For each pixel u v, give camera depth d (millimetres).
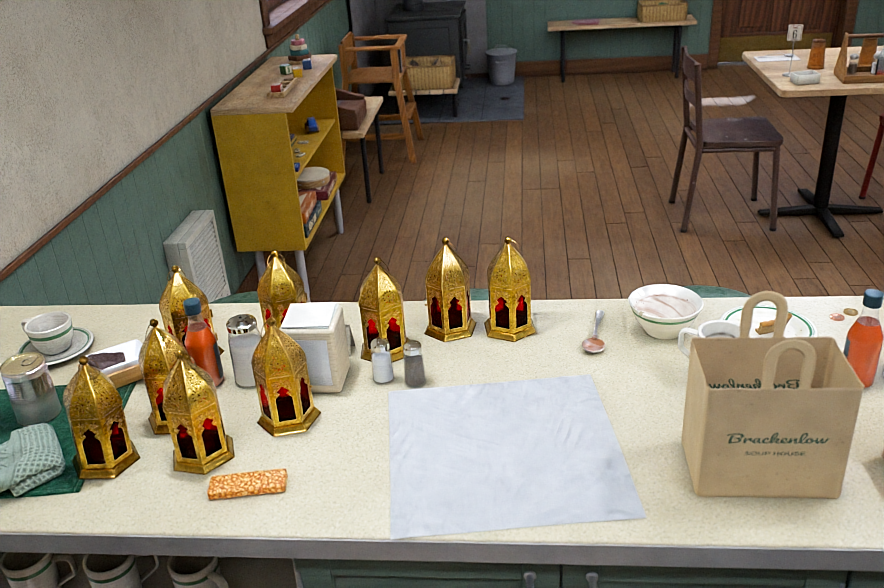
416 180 5070
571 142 5523
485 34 6954
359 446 1378
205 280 3094
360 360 1609
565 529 1184
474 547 1182
